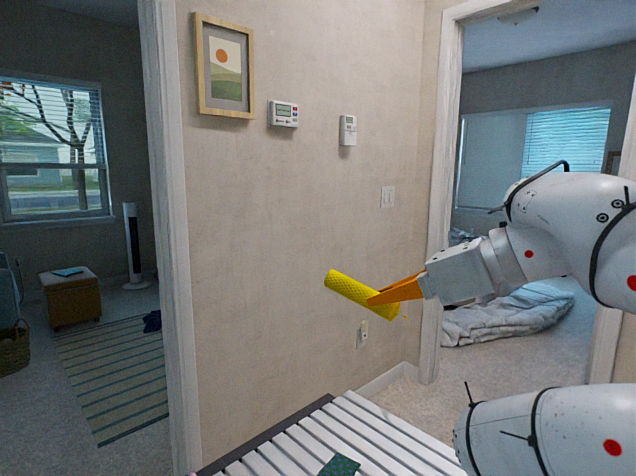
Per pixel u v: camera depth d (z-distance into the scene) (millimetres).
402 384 2217
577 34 3877
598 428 215
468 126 5582
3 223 3373
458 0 1789
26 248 3458
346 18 1555
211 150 1228
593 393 233
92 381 2207
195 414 1317
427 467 690
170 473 1557
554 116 4741
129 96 3862
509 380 2267
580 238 318
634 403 216
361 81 1675
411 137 2011
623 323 1474
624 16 3434
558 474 236
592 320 3191
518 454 275
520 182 424
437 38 1891
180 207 1168
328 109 1562
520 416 279
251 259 1405
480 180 5553
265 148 1374
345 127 1601
